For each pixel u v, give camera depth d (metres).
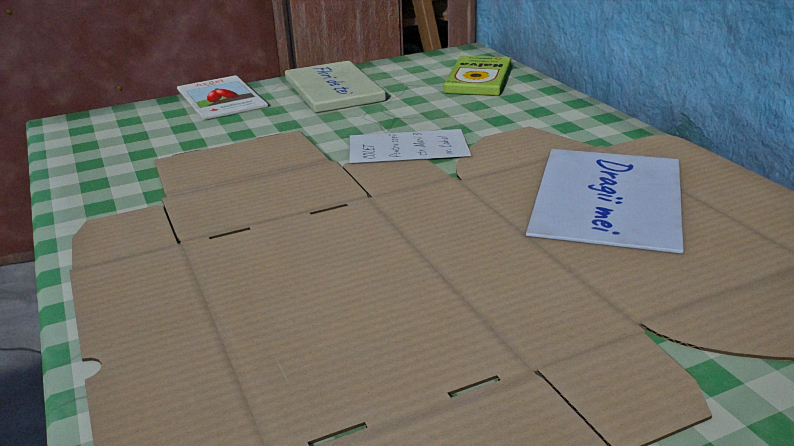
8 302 1.864
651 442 0.394
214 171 0.703
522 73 0.924
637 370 0.441
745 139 0.691
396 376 0.444
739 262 0.536
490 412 0.415
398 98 0.864
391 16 2.042
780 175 0.665
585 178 0.654
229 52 1.882
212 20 1.841
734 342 0.460
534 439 0.397
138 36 1.811
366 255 0.563
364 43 2.043
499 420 0.410
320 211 0.630
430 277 0.534
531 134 0.751
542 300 0.505
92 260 0.572
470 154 0.710
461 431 0.404
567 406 0.417
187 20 1.824
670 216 0.591
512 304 0.502
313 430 0.409
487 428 0.405
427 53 1.011
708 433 0.400
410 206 0.628
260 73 1.930
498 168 0.686
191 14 1.821
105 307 0.517
